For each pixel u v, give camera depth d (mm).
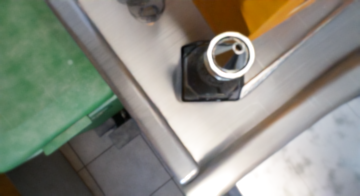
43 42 509
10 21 512
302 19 274
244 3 177
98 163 1117
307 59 270
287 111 245
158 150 241
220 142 262
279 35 273
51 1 252
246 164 238
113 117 1096
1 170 507
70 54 508
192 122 263
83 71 506
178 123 263
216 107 265
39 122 498
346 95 245
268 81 268
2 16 513
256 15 172
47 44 509
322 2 276
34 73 503
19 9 515
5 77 502
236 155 239
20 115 495
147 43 271
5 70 503
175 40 272
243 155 239
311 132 350
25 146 500
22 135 496
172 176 1113
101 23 273
